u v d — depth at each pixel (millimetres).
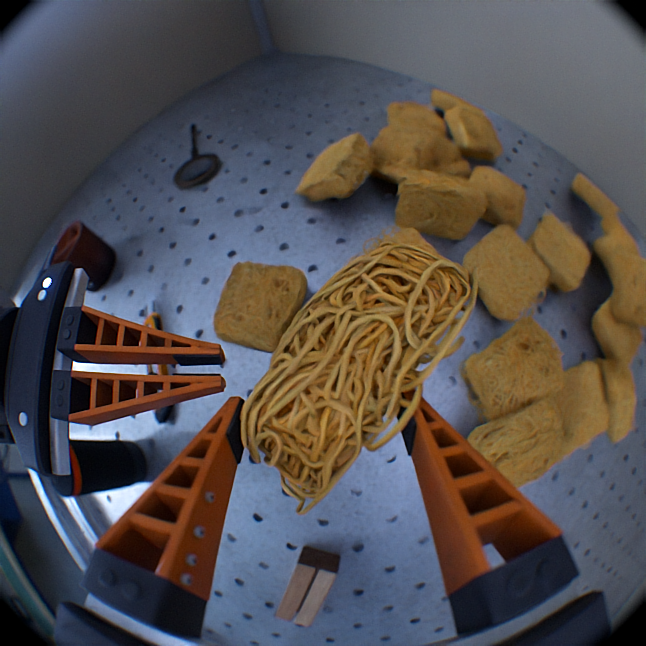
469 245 323
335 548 226
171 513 51
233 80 588
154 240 389
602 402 182
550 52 192
